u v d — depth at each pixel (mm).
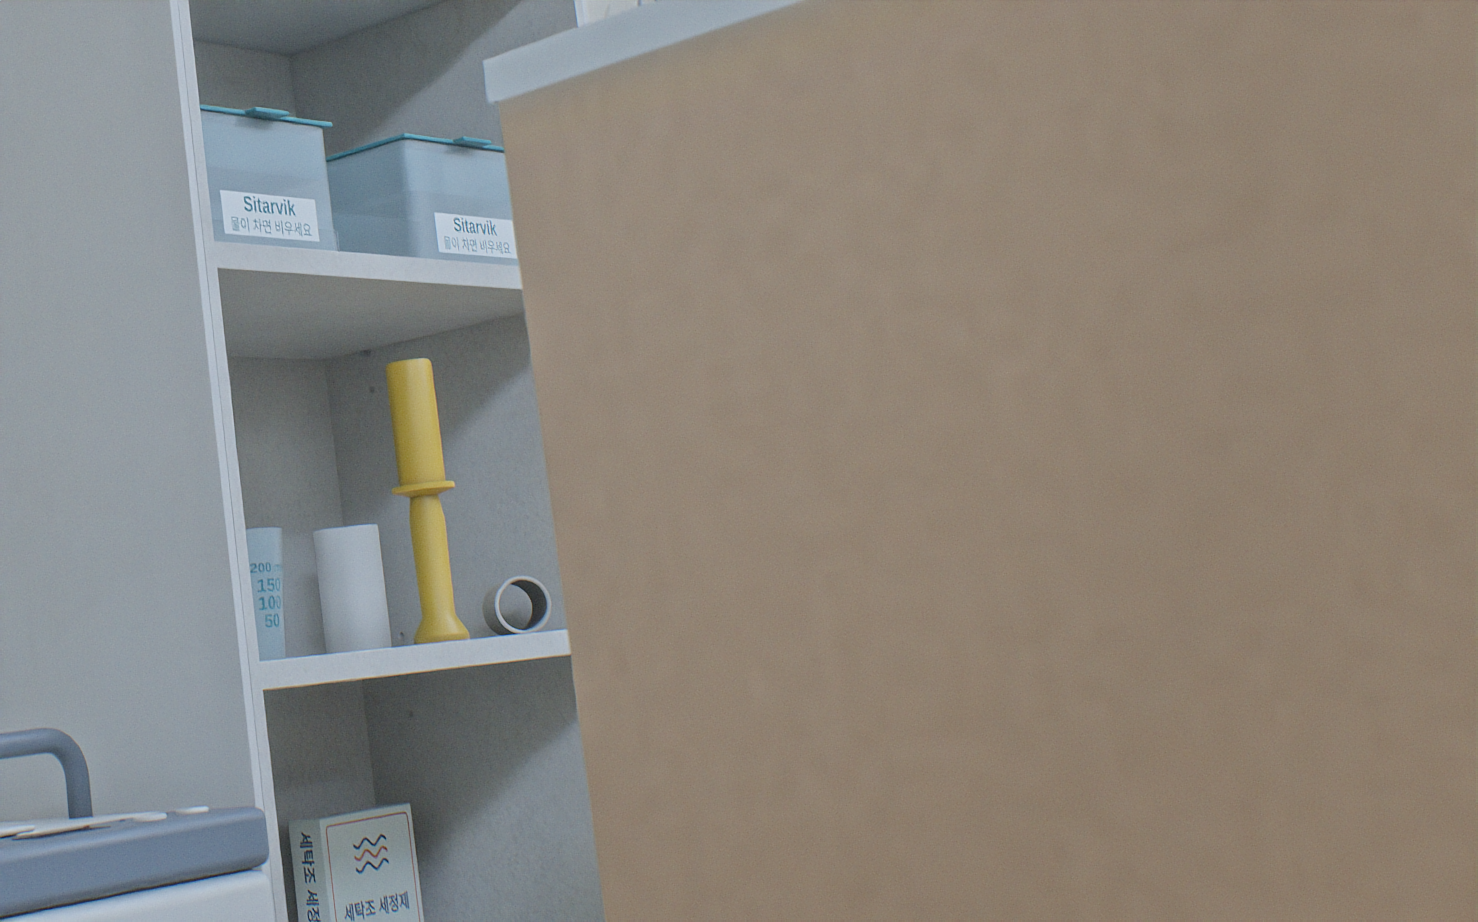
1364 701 725
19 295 1681
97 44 1640
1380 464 725
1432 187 718
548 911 1916
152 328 1586
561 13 1959
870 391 854
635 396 930
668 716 911
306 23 2064
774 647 879
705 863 896
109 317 1616
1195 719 763
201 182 1579
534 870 1928
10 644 1666
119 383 1605
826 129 873
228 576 1525
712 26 912
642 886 916
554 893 1913
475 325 2002
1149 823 772
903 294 847
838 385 864
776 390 883
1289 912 739
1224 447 760
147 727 1568
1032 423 809
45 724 1636
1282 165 751
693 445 909
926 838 830
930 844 829
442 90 2041
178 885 1385
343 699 2044
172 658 1556
